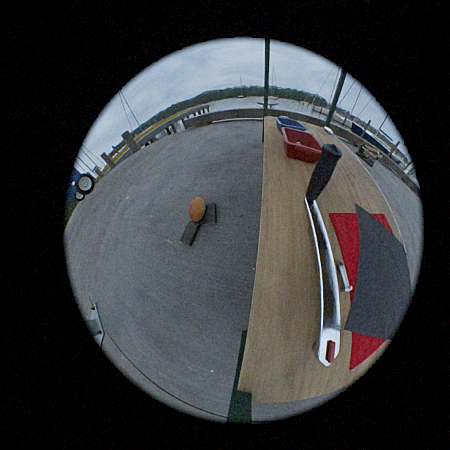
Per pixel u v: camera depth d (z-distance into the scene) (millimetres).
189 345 236
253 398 54
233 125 1069
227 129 993
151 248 403
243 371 80
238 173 560
